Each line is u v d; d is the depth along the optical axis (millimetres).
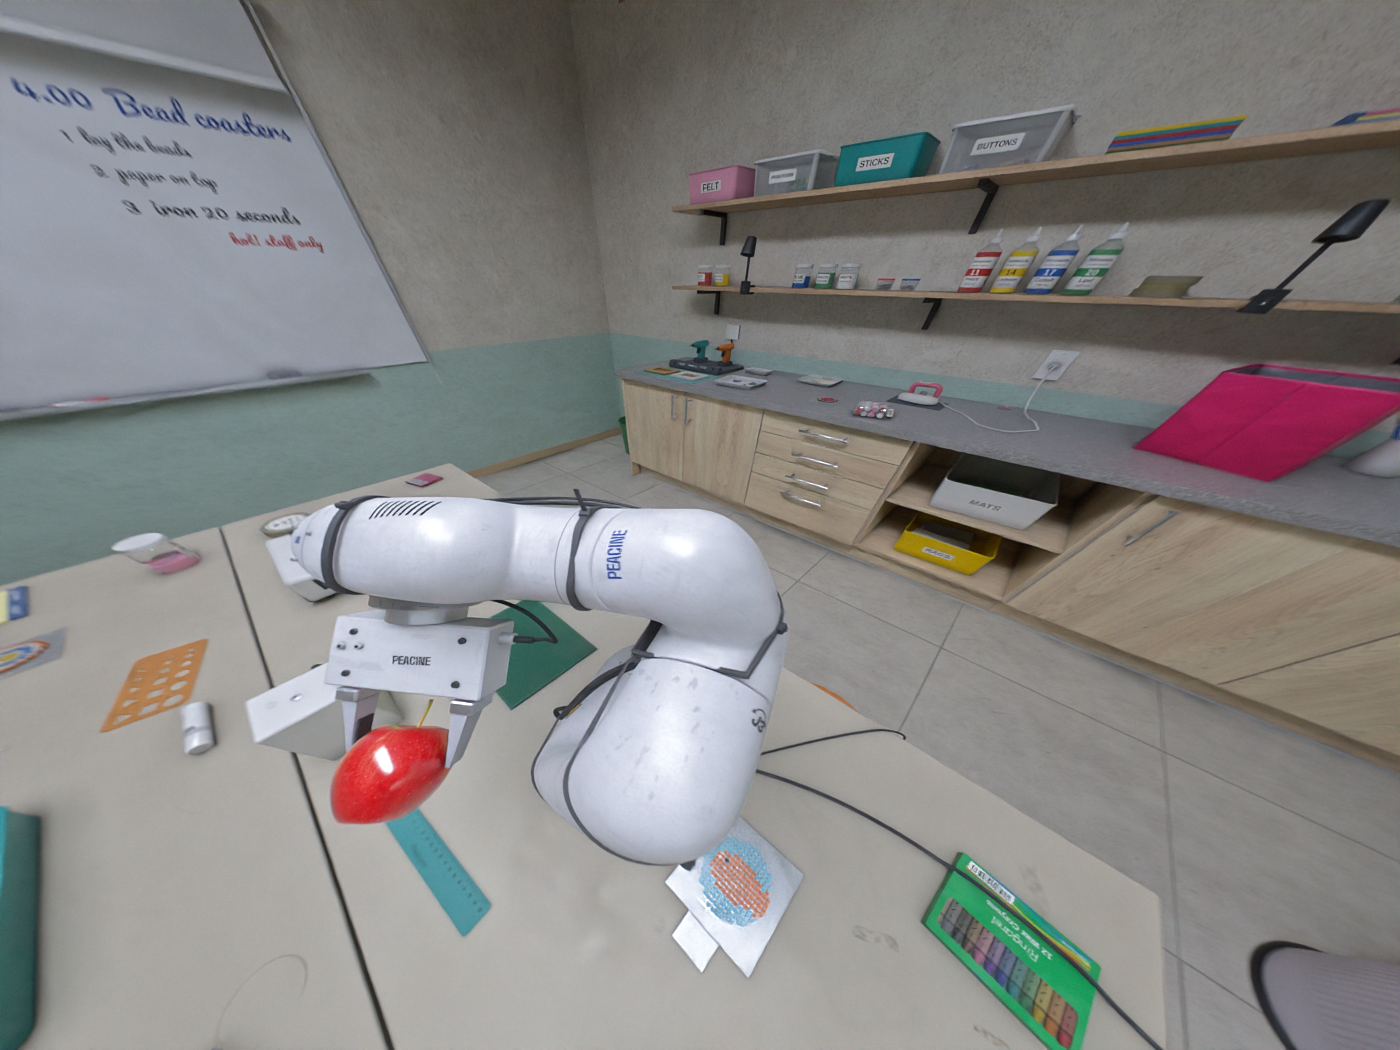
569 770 176
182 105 1148
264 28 1175
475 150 1658
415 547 179
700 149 1618
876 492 1483
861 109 1252
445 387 2111
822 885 409
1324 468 1002
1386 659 892
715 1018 336
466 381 2170
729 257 1813
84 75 1031
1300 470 991
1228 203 951
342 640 284
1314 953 736
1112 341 1209
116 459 1449
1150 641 1186
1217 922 811
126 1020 333
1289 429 880
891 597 1627
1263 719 1171
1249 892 851
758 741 175
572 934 378
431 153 1571
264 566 849
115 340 1295
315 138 1344
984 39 1030
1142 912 393
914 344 1551
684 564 161
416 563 179
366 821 239
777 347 1932
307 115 1306
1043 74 1006
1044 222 1152
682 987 350
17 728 545
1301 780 1041
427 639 275
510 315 2135
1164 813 976
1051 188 1107
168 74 1108
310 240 1469
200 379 1474
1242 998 726
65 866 419
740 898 400
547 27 1599
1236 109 877
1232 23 826
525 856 428
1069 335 1260
